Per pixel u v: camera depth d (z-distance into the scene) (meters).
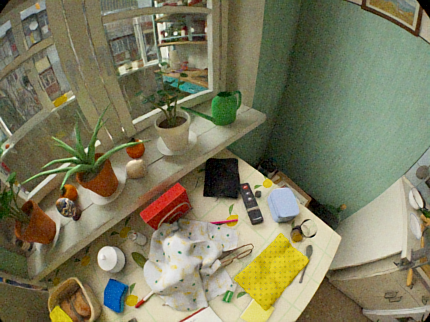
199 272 0.331
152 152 0.516
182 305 0.285
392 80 0.296
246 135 0.887
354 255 0.533
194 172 0.605
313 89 0.732
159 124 0.473
